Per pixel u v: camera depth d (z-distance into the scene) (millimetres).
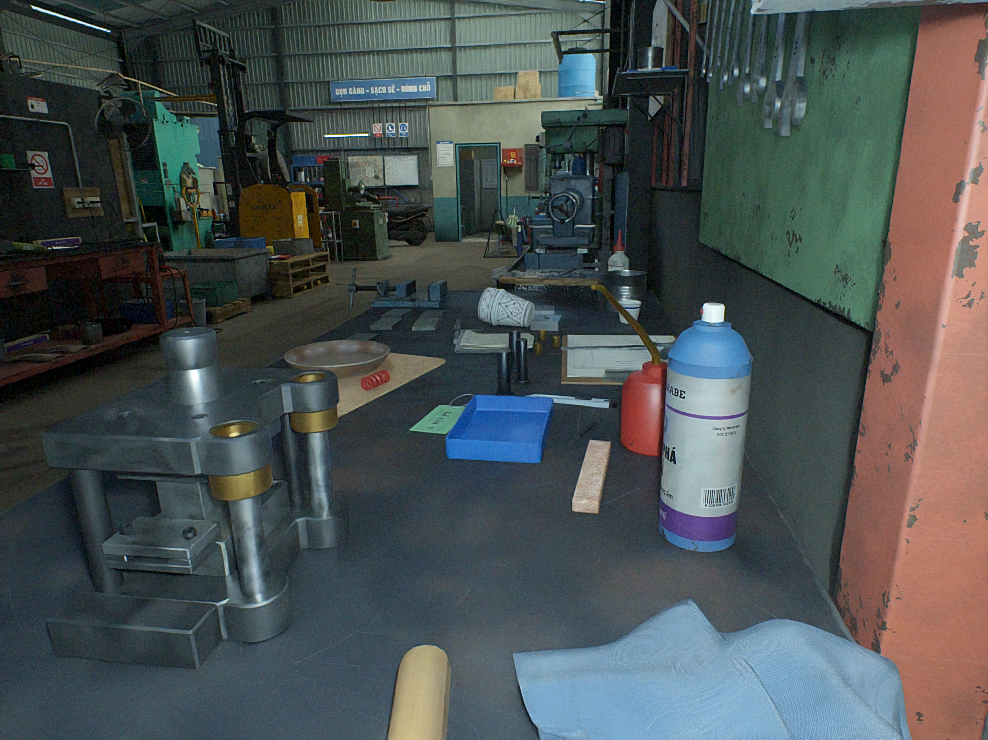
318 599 476
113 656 414
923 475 364
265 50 16364
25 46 13972
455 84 15831
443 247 12605
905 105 499
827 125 664
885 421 400
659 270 2582
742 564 510
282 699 383
